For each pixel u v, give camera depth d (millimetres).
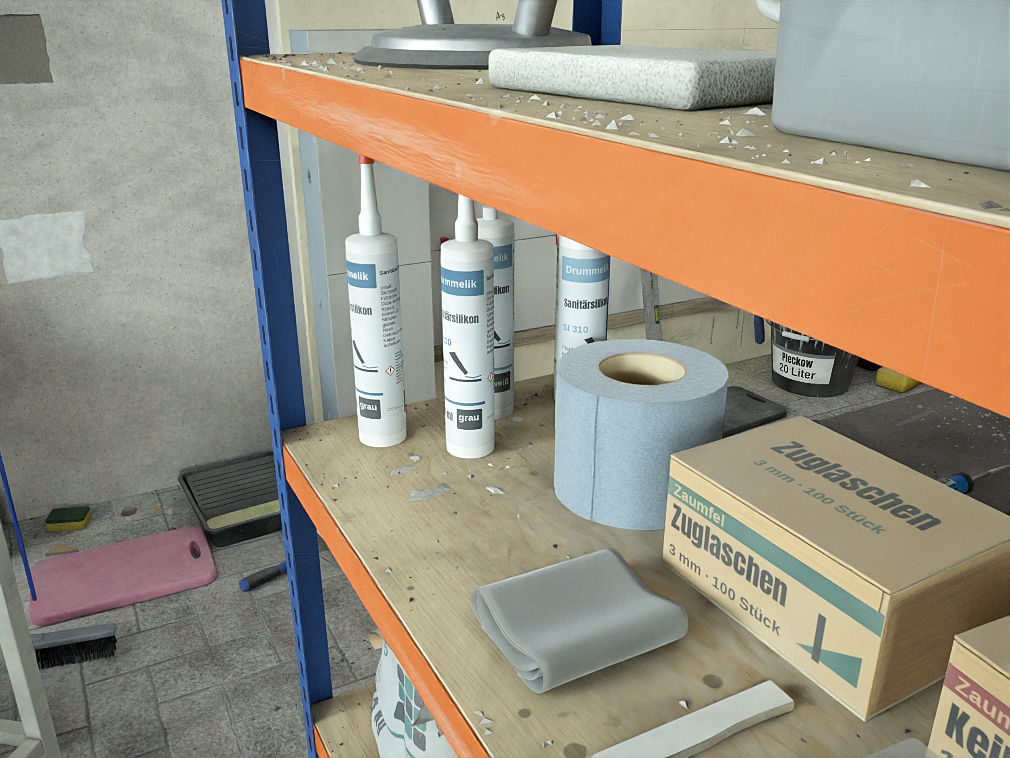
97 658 1861
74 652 1861
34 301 2192
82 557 2152
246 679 1804
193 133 2232
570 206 337
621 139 305
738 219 257
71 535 2292
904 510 602
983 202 200
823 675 581
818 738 546
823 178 231
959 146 247
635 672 600
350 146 550
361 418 901
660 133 310
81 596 2011
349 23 2308
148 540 2221
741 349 3414
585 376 767
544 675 563
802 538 573
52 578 2073
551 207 349
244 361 2501
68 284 2215
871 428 1057
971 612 581
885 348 220
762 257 252
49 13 2002
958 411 1101
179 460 2511
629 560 721
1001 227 188
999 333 192
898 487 631
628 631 593
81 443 2365
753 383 3224
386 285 843
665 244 290
